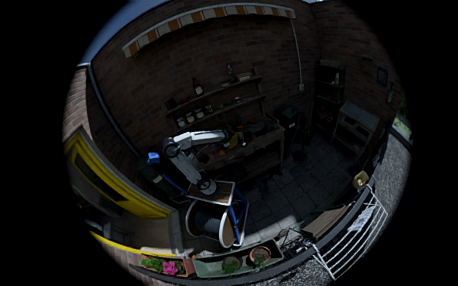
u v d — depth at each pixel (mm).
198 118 1264
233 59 1123
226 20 789
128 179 905
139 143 1233
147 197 1185
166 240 1093
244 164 1894
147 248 854
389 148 844
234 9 608
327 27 787
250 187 1734
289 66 1375
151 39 544
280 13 697
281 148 1537
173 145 578
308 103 1933
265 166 1740
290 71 1426
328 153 1702
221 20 776
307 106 1967
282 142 1468
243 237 1042
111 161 716
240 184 1831
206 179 833
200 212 988
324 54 1282
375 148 860
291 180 1605
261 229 1146
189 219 869
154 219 1449
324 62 1235
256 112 1656
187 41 826
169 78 998
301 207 1210
